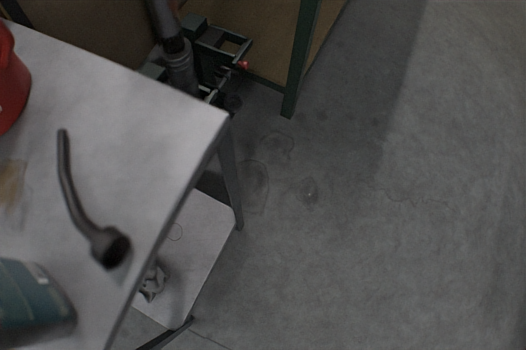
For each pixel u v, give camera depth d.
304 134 1.328
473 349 1.057
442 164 1.325
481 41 1.627
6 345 0.168
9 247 0.320
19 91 0.363
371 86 1.427
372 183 1.278
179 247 0.946
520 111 1.477
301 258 1.171
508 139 1.403
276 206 1.228
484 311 1.115
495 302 1.128
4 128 0.360
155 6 0.434
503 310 1.114
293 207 1.230
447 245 1.209
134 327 1.045
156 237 0.343
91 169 0.363
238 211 0.892
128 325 1.045
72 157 0.366
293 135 1.324
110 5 0.892
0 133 0.360
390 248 1.197
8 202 0.339
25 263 0.278
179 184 0.364
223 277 1.133
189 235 0.960
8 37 0.272
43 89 0.396
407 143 1.346
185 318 0.879
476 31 1.654
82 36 0.848
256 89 1.383
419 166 1.315
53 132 0.375
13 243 0.322
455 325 1.097
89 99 0.393
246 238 1.184
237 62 0.798
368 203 1.251
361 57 1.479
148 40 1.224
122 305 0.316
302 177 1.270
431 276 1.165
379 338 1.081
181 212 0.981
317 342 1.071
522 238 1.231
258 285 1.132
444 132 1.379
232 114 1.330
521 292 1.141
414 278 1.161
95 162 0.366
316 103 1.378
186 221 0.973
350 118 1.365
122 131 0.381
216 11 1.249
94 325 0.303
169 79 0.691
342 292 1.136
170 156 0.374
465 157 1.346
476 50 1.591
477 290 1.147
